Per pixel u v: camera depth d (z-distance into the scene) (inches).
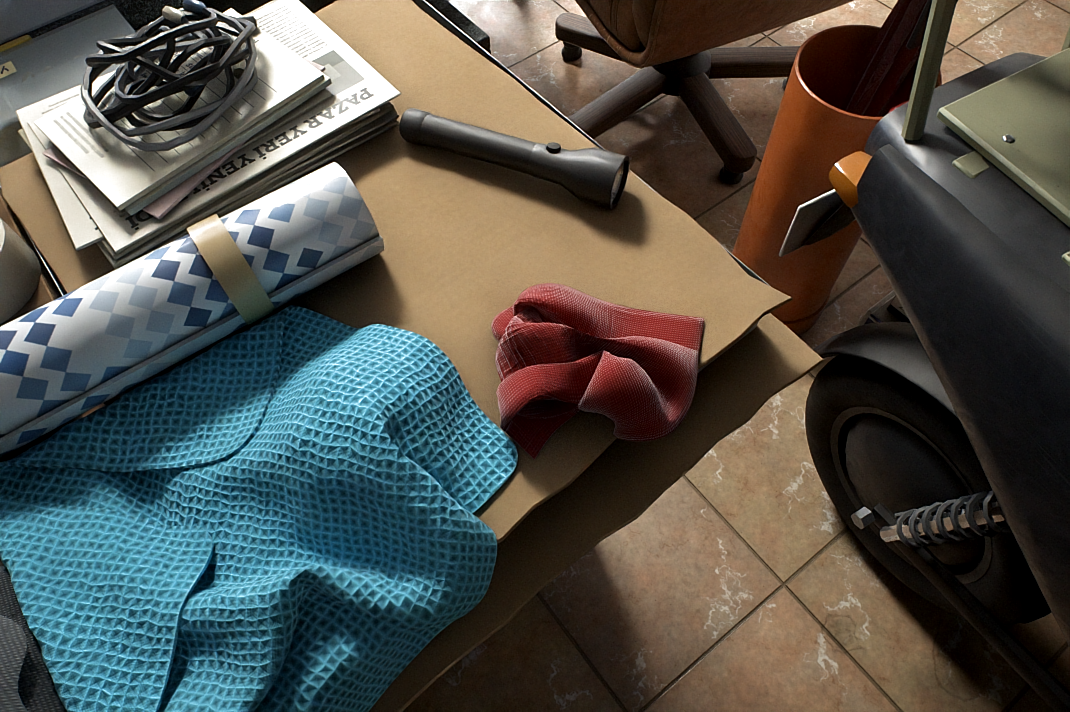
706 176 66.44
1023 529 26.64
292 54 26.49
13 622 17.27
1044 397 23.19
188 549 19.46
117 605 18.19
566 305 21.34
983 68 28.50
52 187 24.76
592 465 22.99
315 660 17.91
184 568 18.93
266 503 19.56
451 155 26.57
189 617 17.91
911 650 45.98
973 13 76.43
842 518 50.33
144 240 23.75
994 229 24.13
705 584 48.45
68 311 19.96
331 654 17.99
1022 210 24.14
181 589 18.33
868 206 27.40
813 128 40.84
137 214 23.87
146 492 21.02
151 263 20.71
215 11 24.96
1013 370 23.86
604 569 49.18
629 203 25.13
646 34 51.58
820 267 49.80
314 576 17.93
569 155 24.38
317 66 26.79
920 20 27.84
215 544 19.68
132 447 21.00
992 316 23.82
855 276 60.36
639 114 70.75
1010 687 44.73
